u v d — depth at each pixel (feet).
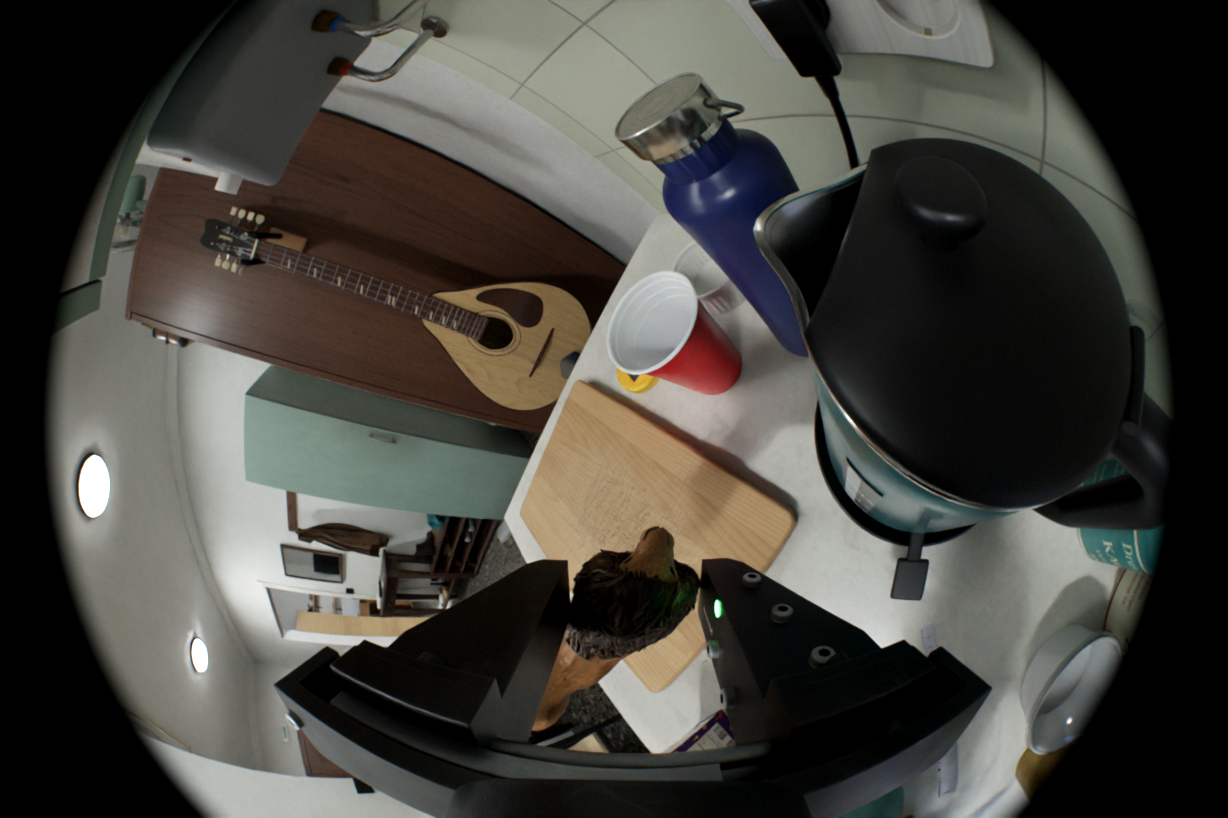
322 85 0.340
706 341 0.825
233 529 4.180
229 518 4.055
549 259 2.534
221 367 3.193
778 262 0.294
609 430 1.343
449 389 2.592
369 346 2.030
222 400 3.400
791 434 0.879
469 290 1.871
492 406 2.906
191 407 2.823
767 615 0.235
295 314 1.549
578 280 2.777
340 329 1.830
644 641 0.314
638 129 0.334
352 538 6.198
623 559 0.381
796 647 0.184
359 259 1.690
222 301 1.072
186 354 2.442
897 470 0.187
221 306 1.080
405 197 1.660
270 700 4.314
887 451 0.183
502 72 0.680
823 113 0.419
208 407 3.169
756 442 0.958
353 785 1.456
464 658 0.187
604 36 0.443
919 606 0.480
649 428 1.193
